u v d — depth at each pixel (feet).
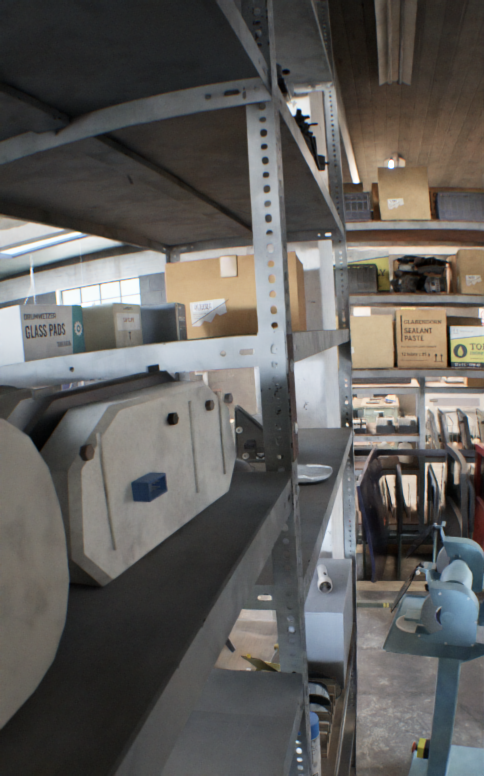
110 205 3.601
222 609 1.312
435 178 18.561
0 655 0.800
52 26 1.117
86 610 1.247
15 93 1.481
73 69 1.447
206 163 2.899
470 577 7.092
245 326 4.779
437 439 16.581
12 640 0.834
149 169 2.748
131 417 1.407
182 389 1.677
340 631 5.427
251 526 1.724
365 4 6.584
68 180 2.804
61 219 3.603
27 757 0.777
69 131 1.916
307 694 2.629
